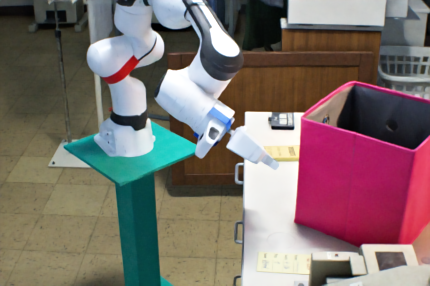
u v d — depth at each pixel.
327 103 1.497
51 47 5.566
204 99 1.398
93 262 2.859
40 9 5.927
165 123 4.150
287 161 1.792
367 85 1.562
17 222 3.143
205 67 1.392
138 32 1.871
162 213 3.216
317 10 2.906
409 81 3.199
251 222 1.526
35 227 3.105
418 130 1.517
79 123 4.164
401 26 3.666
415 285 1.004
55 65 5.152
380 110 1.564
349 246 1.433
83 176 3.551
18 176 3.553
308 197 1.463
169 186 3.450
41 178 3.532
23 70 5.065
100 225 3.123
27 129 4.093
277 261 1.387
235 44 1.408
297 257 1.399
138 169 2.006
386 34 3.695
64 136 3.997
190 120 1.402
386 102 1.547
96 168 2.017
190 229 3.090
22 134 4.029
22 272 2.789
